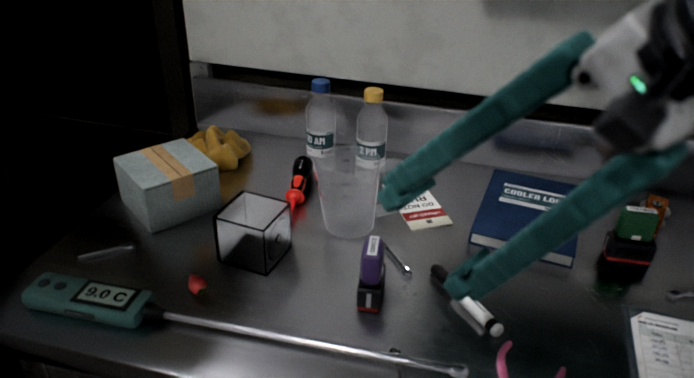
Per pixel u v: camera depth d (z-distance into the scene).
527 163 1.054
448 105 1.123
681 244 0.879
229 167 1.031
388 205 0.593
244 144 1.088
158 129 1.336
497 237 0.844
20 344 0.692
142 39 1.228
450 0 0.982
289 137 1.156
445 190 0.997
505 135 1.039
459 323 0.723
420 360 0.647
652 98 0.311
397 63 1.062
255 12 1.084
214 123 1.190
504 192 0.953
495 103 0.442
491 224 0.873
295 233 0.878
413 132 1.083
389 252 0.834
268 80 1.198
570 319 0.734
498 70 1.020
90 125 1.383
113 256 0.819
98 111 1.355
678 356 0.680
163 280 0.778
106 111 1.349
